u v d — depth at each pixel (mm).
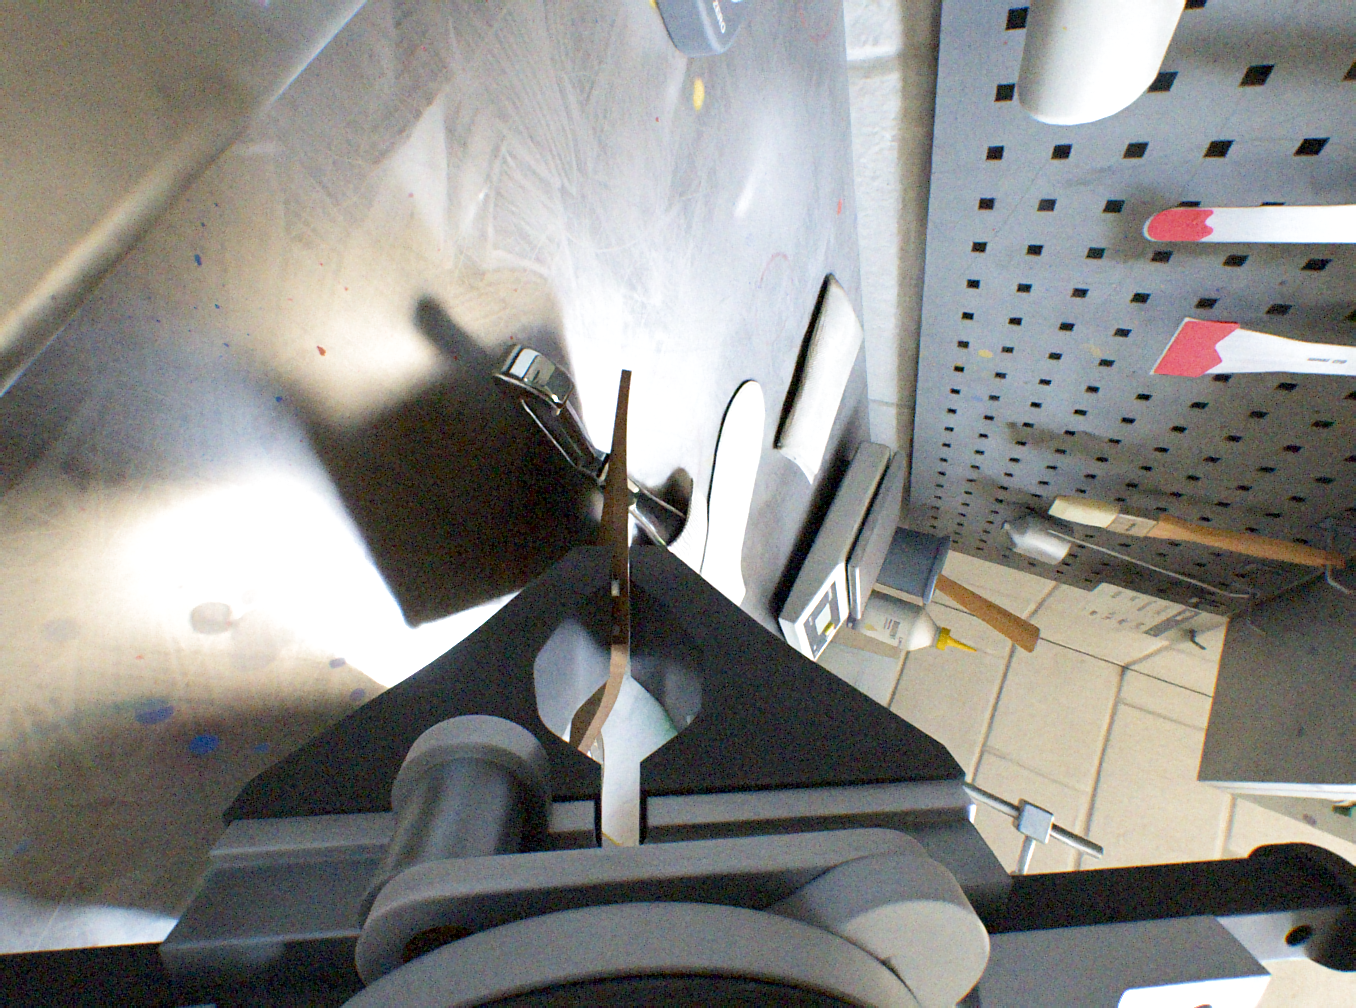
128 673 125
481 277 173
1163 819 1036
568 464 228
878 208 459
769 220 322
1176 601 772
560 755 71
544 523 231
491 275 176
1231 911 62
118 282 106
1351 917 64
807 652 639
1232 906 63
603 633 121
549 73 172
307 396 140
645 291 244
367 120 134
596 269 214
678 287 264
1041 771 1129
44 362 101
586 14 178
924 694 1256
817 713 80
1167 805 1042
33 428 103
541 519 229
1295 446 485
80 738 122
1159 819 1038
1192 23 269
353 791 64
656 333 260
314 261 133
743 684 86
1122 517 559
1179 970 56
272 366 132
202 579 132
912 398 666
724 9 205
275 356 132
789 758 72
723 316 309
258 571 143
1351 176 293
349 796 64
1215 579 682
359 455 156
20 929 122
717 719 78
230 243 119
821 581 565
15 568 106
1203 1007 58
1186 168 322
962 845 63
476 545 203
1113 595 741
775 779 68
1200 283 376
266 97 59
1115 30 223
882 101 384
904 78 366
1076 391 511
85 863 129
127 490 116
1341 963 65
